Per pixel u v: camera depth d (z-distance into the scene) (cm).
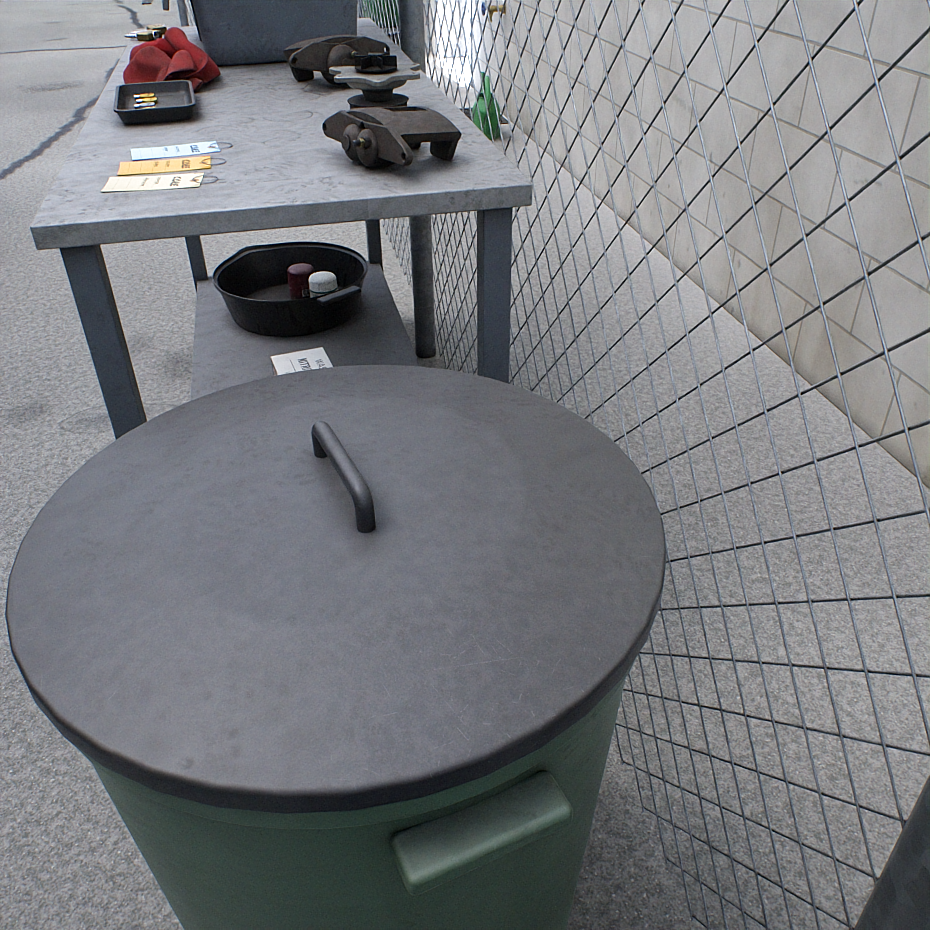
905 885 58.6
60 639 63.9
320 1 171.8
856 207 207.6
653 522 75.0
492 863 68.2
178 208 101.9
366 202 104.8
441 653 60.9
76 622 64.8
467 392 91.6
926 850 55.9
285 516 71.9
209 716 57.6
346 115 114.6
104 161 118.8
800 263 233.2
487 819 60.6
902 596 63.1
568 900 91.6
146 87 149.6
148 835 67.8
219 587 65.4
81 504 77.0
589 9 350.7
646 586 68.3
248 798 54.3
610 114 344.8
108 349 109.9
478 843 59.1
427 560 67.5
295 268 234.7
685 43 277.7
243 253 239.9
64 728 58.7
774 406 76.5
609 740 77.9
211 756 55.6
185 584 65.8
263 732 56.6
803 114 222.7
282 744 56.0
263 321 217.2
